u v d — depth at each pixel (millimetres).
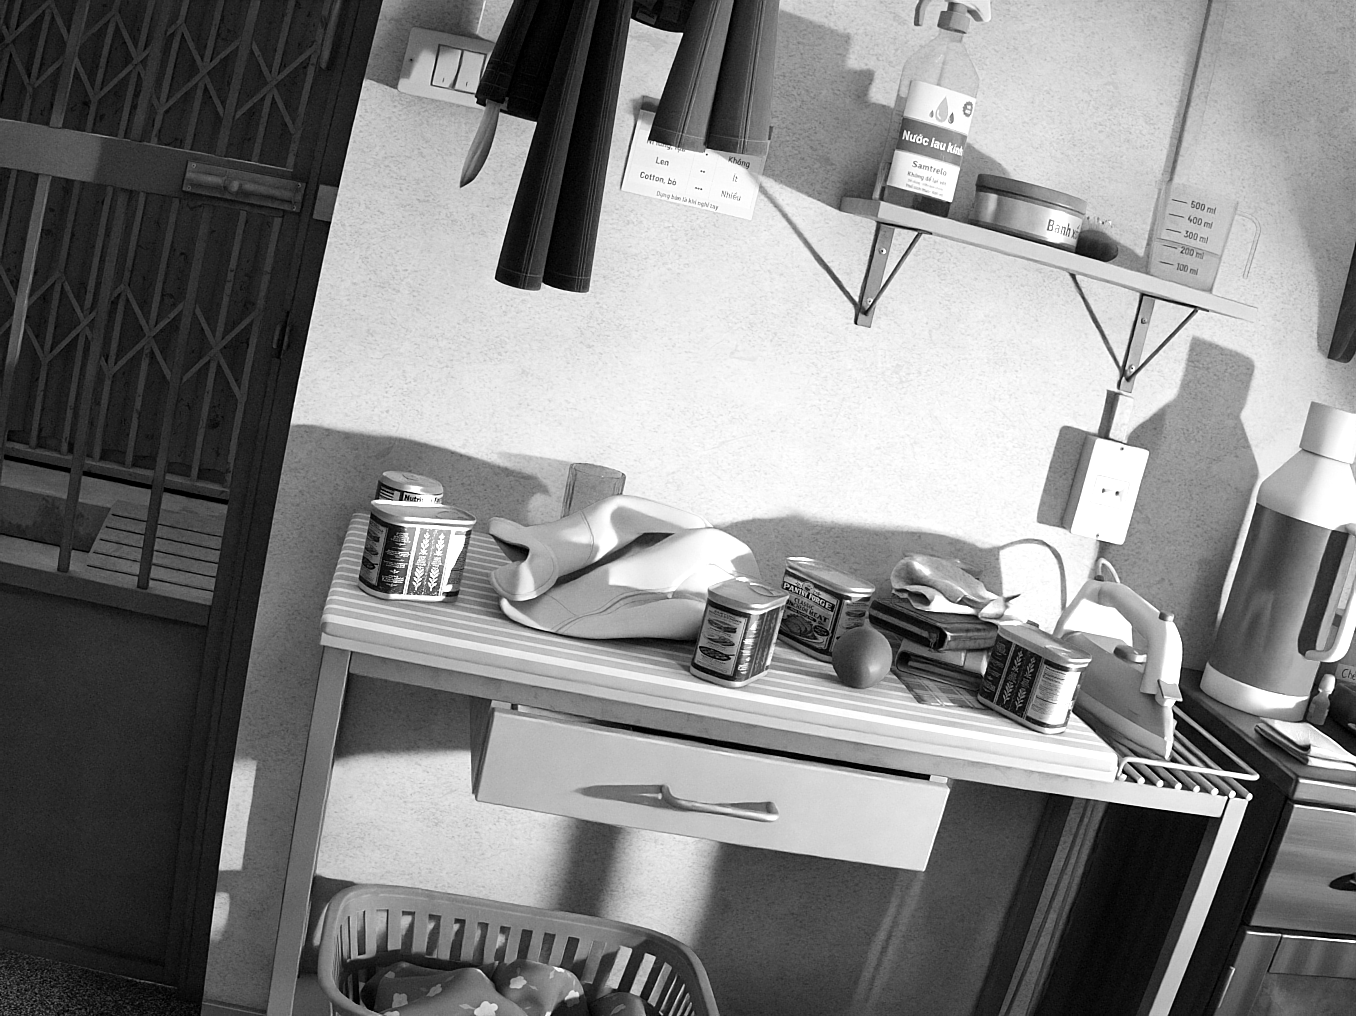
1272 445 1949
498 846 1936
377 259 1749
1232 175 1857
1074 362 1887
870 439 1875
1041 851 1997
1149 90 1818
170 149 1859
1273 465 1956
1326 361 1933
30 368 4323
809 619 1625
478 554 1717
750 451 1860
